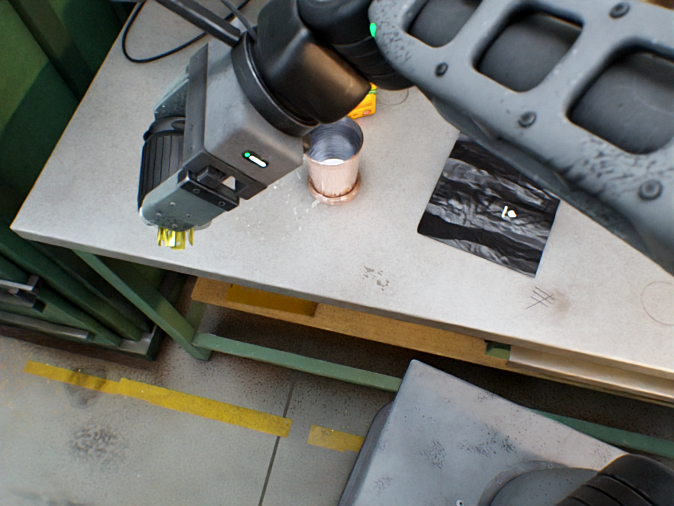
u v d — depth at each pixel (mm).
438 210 744
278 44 283
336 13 254
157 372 1523
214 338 1358
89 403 1489
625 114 163
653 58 185
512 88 195
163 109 389
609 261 712
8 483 1404
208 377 1514
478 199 747
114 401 1490
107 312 1283
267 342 1554
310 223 745
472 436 570
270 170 326
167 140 379
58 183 781
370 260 719
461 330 692
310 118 326
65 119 999
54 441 1447
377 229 739
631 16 163
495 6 198
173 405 1482
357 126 687
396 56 226
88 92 855
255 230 742
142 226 748
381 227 740
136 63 880
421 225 737
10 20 829
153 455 1427
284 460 1416
